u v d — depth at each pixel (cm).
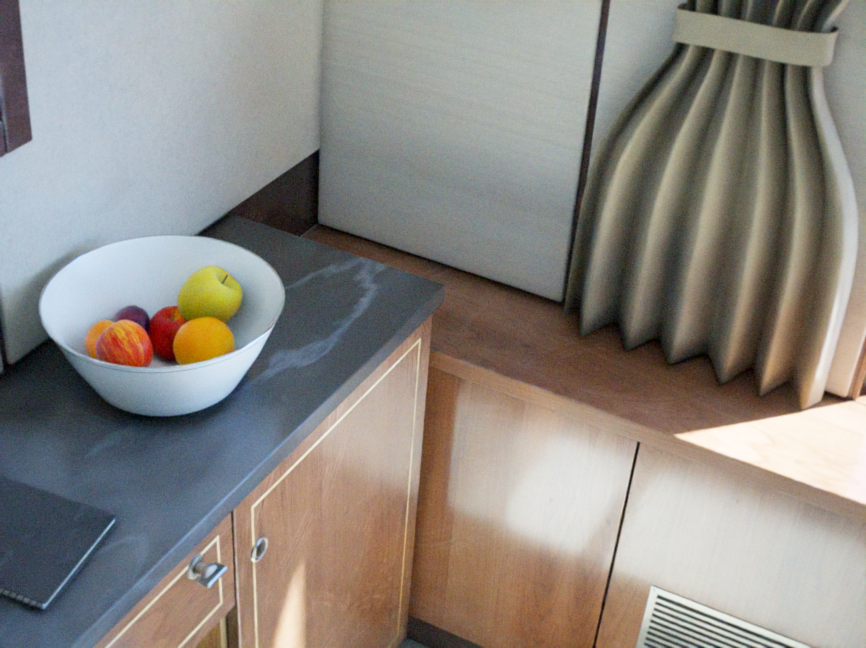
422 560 219.0
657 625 197.8
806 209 169.2
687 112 171.1
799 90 163.2
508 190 199.0
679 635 196.4
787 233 174.5
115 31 156.8
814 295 178.4
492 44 187.8
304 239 190.2
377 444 180.6
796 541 176.9
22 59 138.6
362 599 195.7
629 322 191.6
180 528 137.6
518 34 184.8
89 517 136.6
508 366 190.3
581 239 193.2
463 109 196.0
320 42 202.6
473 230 206.1
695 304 186.0
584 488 192.5
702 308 187.2
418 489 210.9
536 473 196.0
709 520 183.1
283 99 198.3
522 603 211.6
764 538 179.5
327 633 187.1
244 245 188.1
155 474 144.8
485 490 203.3
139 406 149.8
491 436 197.1
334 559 180.1
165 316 159.7
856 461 174.1
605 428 183.4
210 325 154.3
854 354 181.3
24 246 154.6
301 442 155.2
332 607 185.4
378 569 197.8
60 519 136.1
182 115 175.7
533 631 213.5
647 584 195.3
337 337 169.3
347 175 213.8
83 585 129.6
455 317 200.7
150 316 167.1
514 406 191.8
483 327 198.7
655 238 183.2
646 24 173.8
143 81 165.3
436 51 193.3
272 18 187.9
